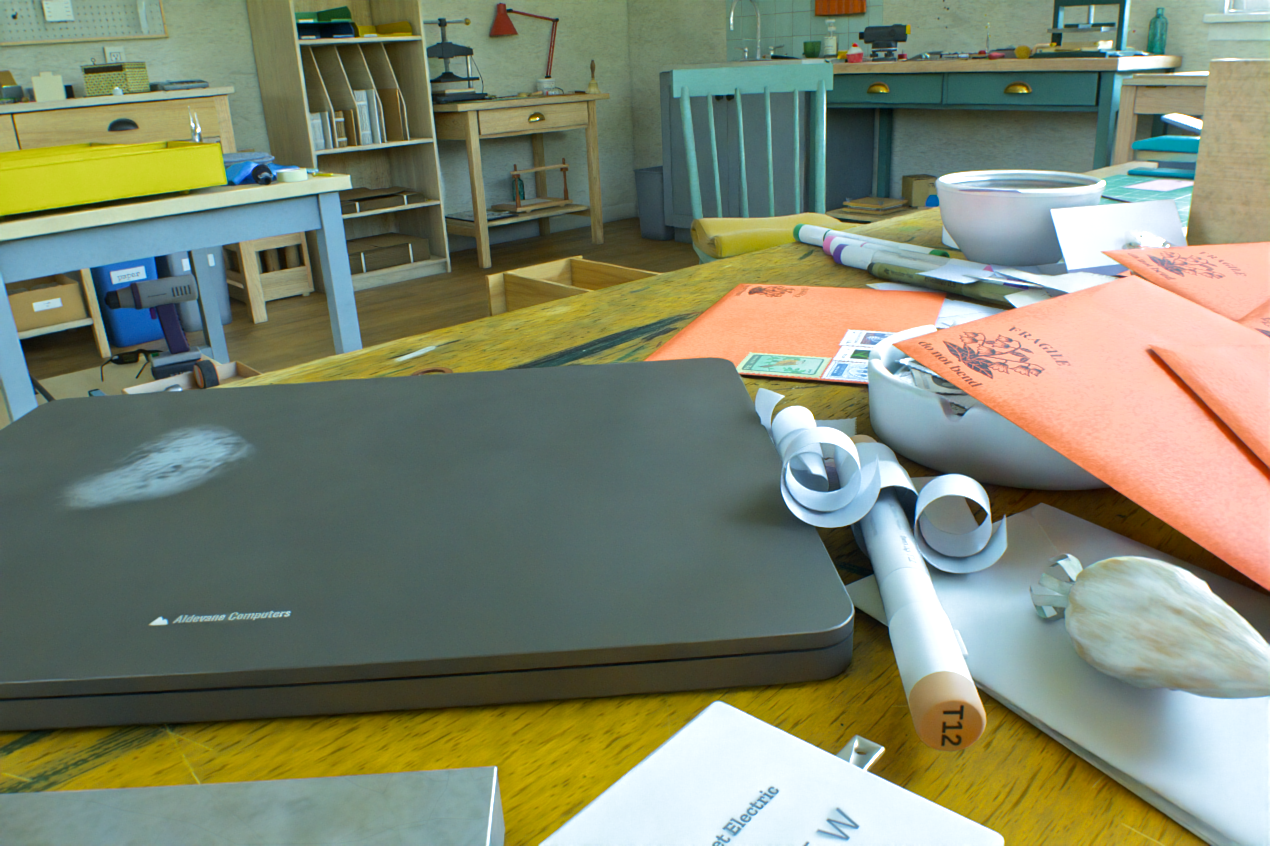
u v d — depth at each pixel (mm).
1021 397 284
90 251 1534
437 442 344
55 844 164
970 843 138
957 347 309
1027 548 273
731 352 475
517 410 372
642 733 213
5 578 260
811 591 237
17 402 1503
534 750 209
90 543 279
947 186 587
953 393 344
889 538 257
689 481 302
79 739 217
